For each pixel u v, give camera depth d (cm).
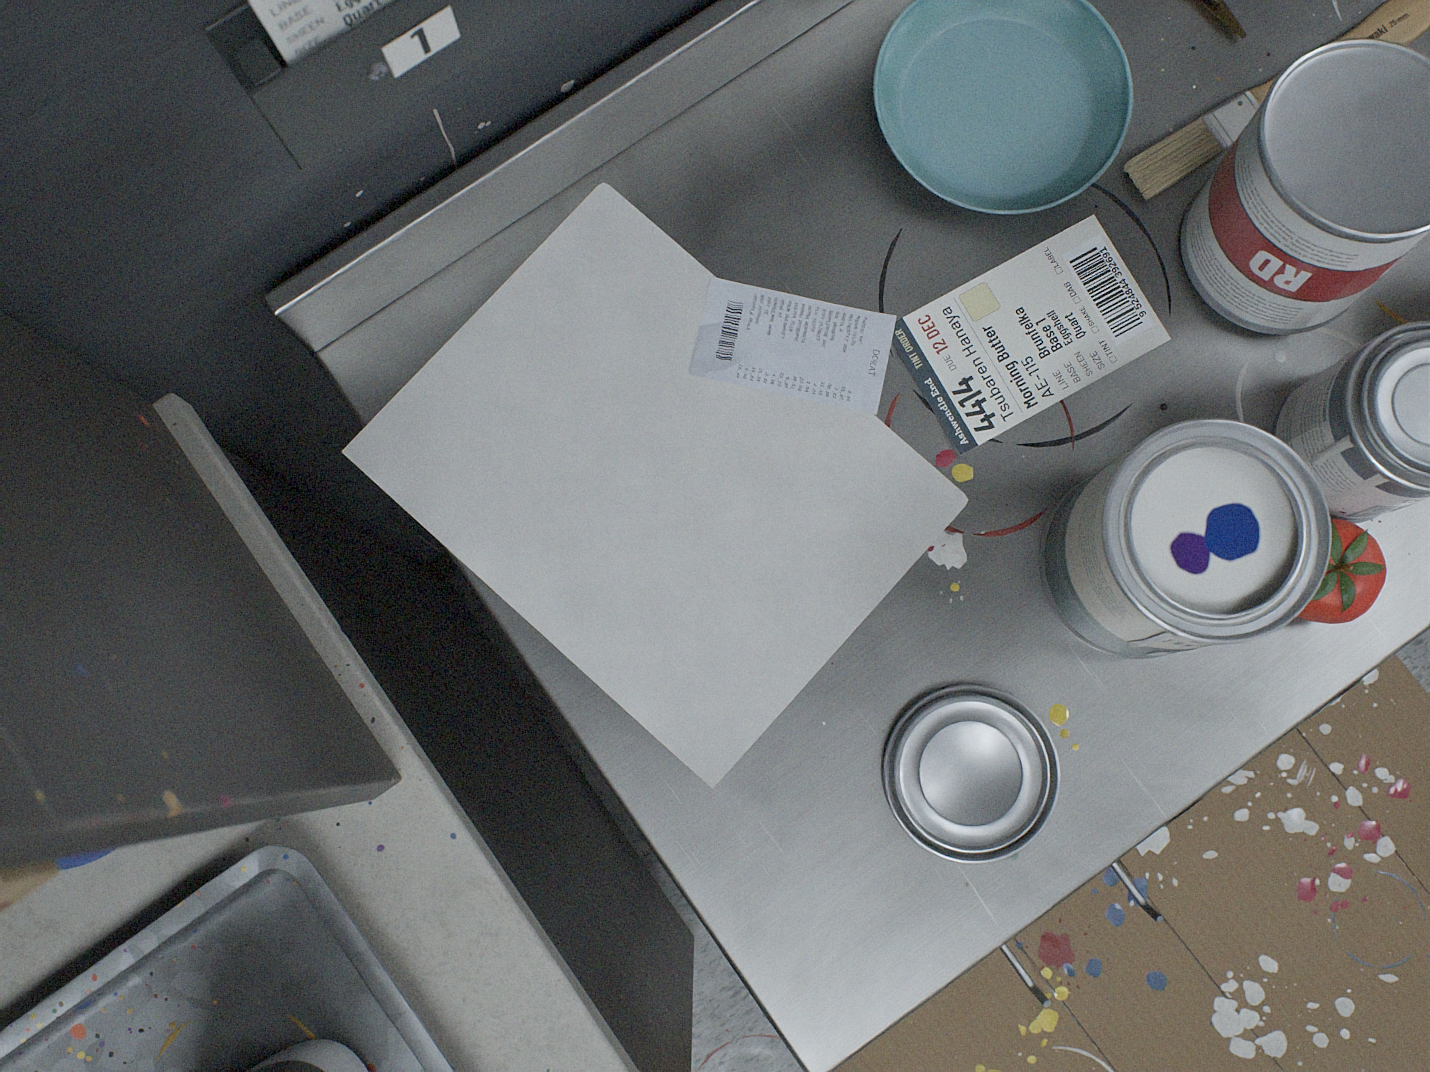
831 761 73.2
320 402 91.6
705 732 73.1
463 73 66.4
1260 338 76.7
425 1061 64.5
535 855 90.8
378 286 73.2
